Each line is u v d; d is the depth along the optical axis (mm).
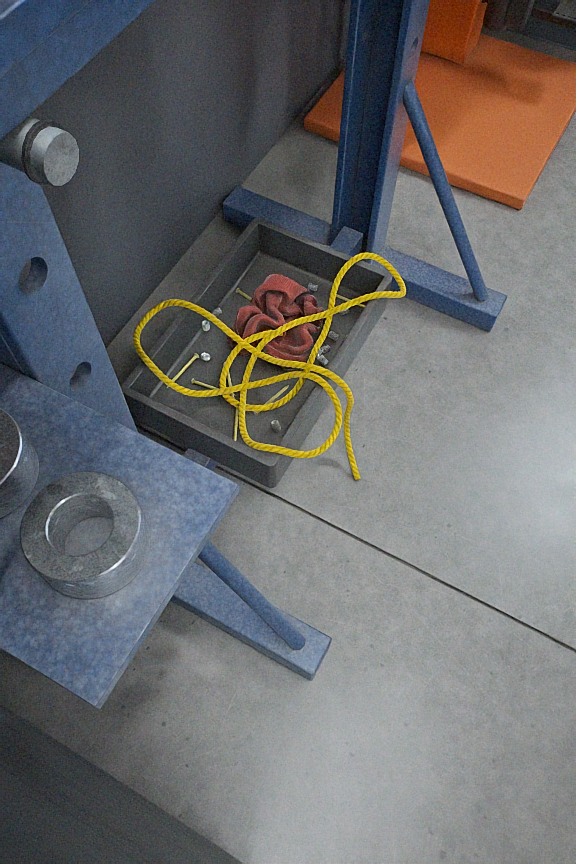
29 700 989
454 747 967
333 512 1131
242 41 1246
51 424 494
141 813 683
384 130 1064
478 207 1465
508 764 959
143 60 1026
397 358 1279
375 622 1047
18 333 473
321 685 1003
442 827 922
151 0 373
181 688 999
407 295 1337
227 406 1071
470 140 1519
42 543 413
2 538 453
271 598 1062
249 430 1051
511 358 1282
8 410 499
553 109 1569
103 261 1152
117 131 1041
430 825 923
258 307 1141
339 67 1680
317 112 1556
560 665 1022
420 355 1283
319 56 1561
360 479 1160
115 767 950
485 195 1472
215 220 1438
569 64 1644
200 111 1220
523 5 1361
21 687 997
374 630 1041
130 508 424
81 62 346
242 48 1256
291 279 1119
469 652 1028
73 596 431
